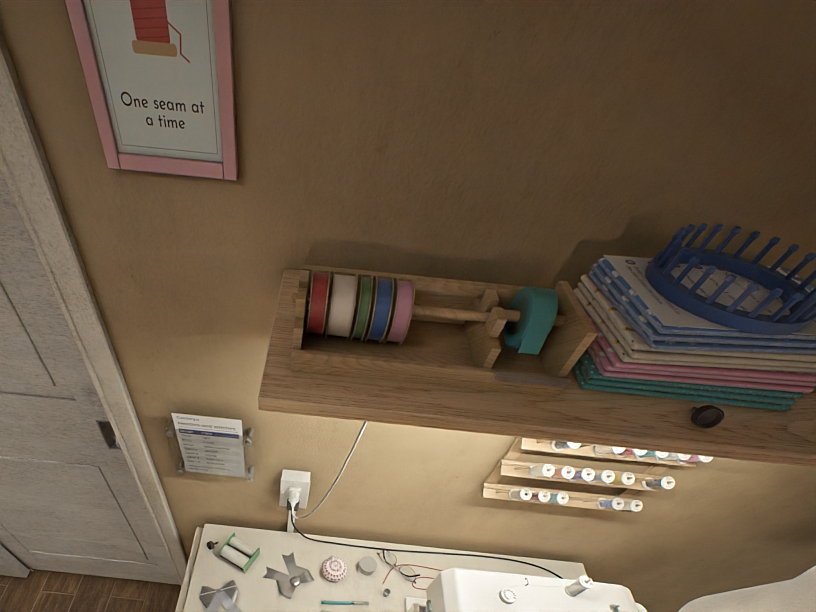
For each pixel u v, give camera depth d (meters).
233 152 0.476
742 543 1.060
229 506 1.137
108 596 1.794
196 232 0.564
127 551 1.596
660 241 0.523
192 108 0.452
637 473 0.869
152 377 0.783
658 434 0.432
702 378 0.445
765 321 0.383
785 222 0.495
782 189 0.470
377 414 0.434
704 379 0.444
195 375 0.769
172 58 0.421
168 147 0.482
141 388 0.808
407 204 0.515
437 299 0.489
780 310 0.377
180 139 0.475
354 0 0.385
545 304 0.417
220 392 0.798
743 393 0.457
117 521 1.403
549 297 0.418
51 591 1.794
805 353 0.414
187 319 0.675
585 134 0.447
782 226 0.499
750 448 0.428
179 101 0.448
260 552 1.142
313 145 0.476
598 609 0.797
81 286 0.626
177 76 0.432
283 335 0.497
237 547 1.118
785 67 0.395
